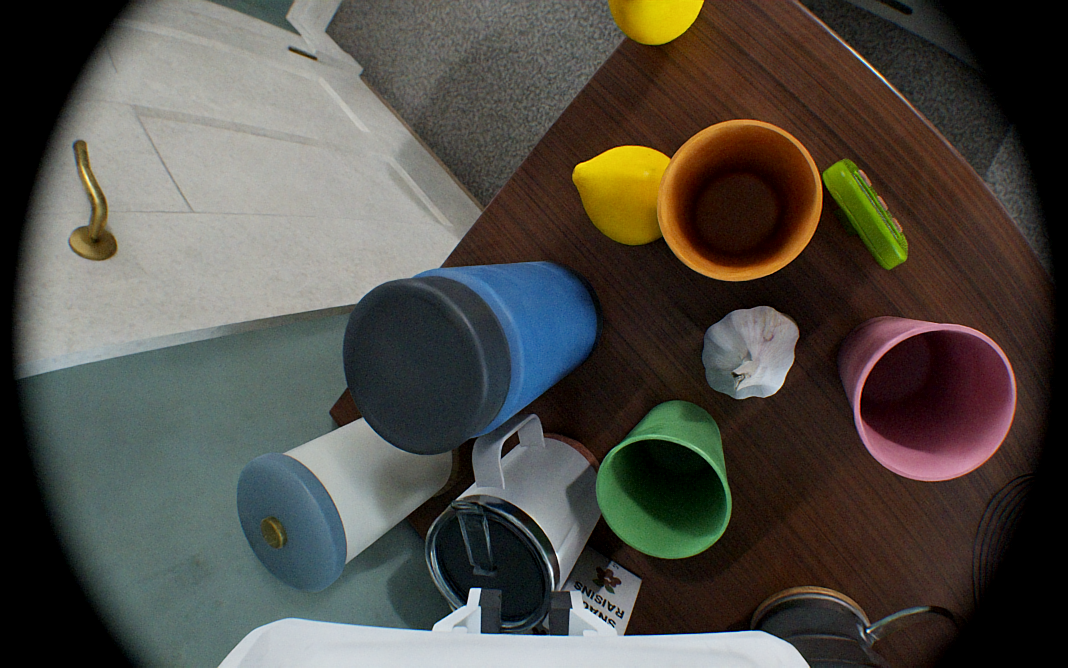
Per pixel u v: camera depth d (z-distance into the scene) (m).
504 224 0.356
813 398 0.287
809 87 0.258
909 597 0.276
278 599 0.342
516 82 1.233
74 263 0.394
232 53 0.963
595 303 0.320
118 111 0.568
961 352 0.209
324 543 0.254
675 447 0.325
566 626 0.192
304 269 0.619
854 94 0.248
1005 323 0.233
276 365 0.498
